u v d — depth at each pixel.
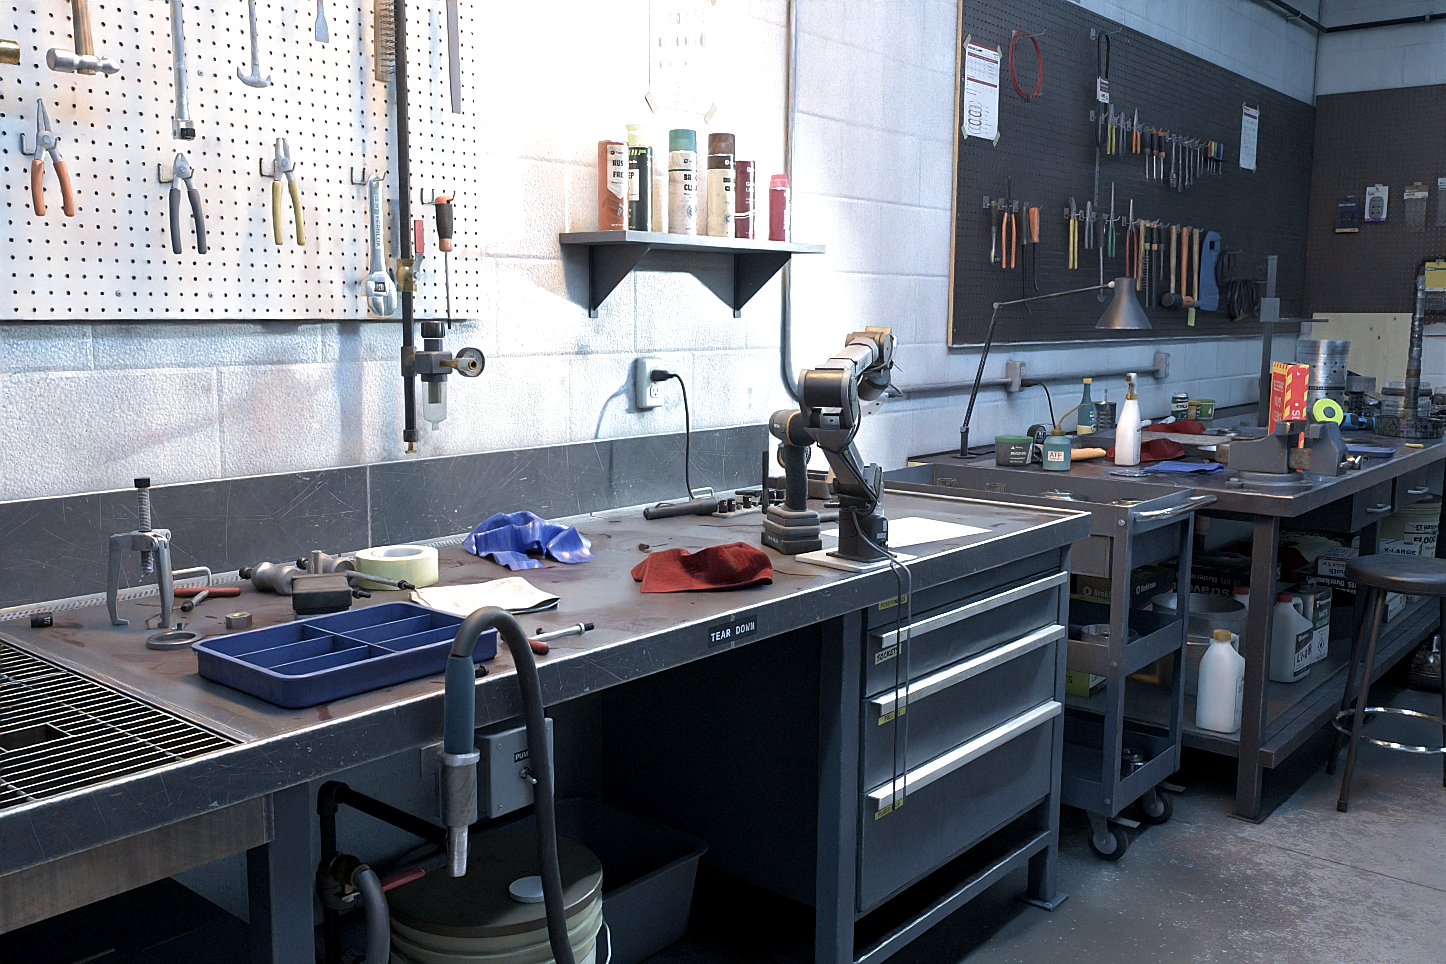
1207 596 3.921
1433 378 6.391
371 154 2.322
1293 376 3.493
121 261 1.996
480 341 2.585
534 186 2.655
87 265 1.957
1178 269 5.365
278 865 1.339
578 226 2.761
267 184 2.172
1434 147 6.269
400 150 2.333
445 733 1.415
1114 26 4.670
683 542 2.430
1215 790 3.552
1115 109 4.743
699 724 2.447
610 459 2.868
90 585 2.006
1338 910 2.845
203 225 2.032
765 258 3.121
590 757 2.944
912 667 2.300
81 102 1.928
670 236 2.695
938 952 2.646
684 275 3.036
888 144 3.648
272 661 1.535
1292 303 6.607
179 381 2.110
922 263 3.848
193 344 2.123
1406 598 4.979
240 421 2.200
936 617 2.304
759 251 3.038
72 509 1.974
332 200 2.270
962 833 2.508
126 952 1.660
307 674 1.406
